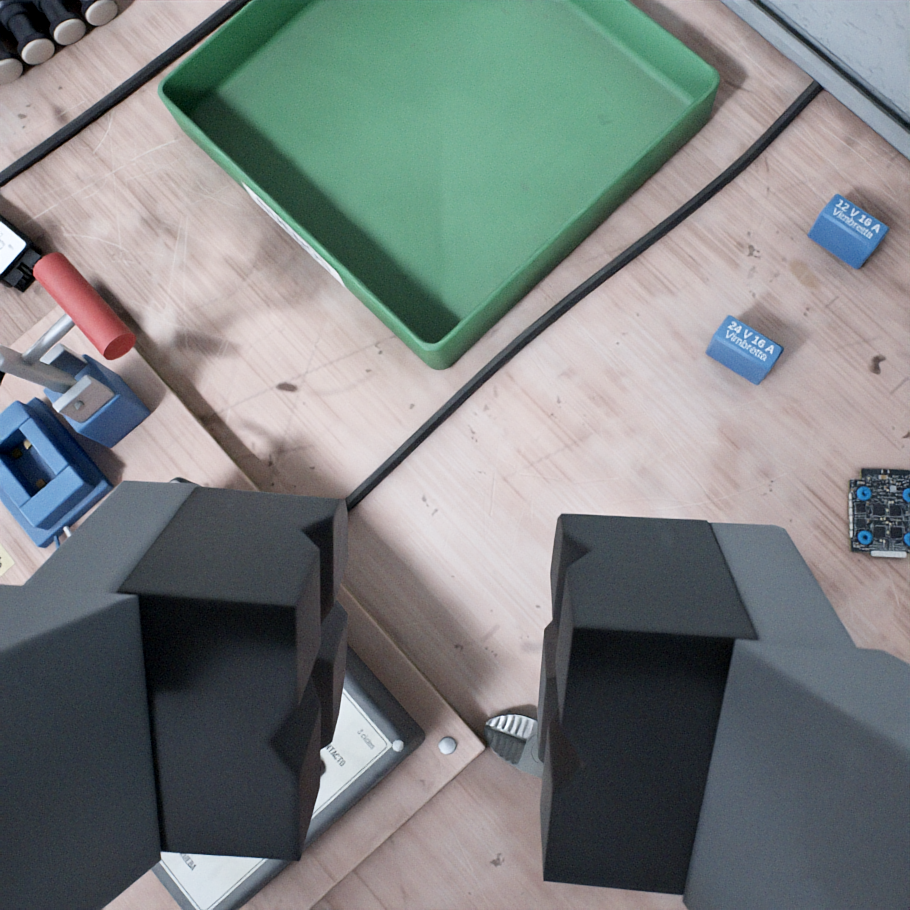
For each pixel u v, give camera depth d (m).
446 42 0.496
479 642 0.440
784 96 0.477
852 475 0.438
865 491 0.433
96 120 0.512
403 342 0.467
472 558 0.447
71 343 0.475
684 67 0.460
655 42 0.462
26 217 0.504
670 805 0.053
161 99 0.471
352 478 0.460
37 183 0.508
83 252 0.497
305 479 0.462
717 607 0.052
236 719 0.053
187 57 0.474
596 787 0.053
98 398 0.422
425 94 0.491
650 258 0.467
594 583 0.054
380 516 0.455
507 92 0.487
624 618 0.050
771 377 0.450
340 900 0.424
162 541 0.055
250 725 0.053
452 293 0.469
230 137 0.497
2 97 0.520
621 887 0.056
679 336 0.458
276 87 0.501
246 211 0.493
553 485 0.450
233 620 0.050
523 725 0.424
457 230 0.475
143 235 0.496
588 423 0.454
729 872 0.051
